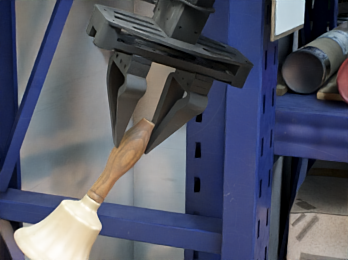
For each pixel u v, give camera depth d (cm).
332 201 107.6
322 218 104.4
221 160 101.6
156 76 164.9
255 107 82.5
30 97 96.2
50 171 135.2
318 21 172.2
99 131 152.9
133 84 62.7
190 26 63.7
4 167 99.8
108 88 66.5
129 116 65.4
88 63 145.2
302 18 89.0
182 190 168.8
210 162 102.2
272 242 175.0
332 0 166.1
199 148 106.7
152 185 171.2
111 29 60.5
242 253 87.0
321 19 171.8
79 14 139.7
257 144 83.5
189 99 65.5
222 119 100.2
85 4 141.6
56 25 92.6
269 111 86.9
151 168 170.3
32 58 125.5
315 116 95.9
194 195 104.1
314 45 113.0
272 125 89.1
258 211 86.6
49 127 133.3
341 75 98.3
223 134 100.6
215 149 101.5
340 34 130.4
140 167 171.2
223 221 86.9
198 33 64.4
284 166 179.3
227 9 96.6
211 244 89.8
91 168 151.0
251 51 81.3
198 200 104.1
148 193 172.0
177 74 68.4
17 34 120.4
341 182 116.1
